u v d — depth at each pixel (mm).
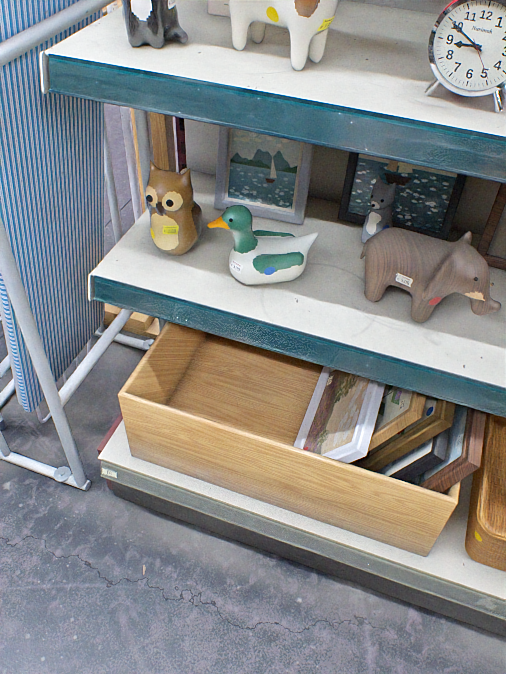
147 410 1052
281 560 1244
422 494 934
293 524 1102
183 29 782
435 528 987
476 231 1077
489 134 597
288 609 1174
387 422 1031
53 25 822
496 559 1019
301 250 932
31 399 1295
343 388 1199
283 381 1328
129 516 1304
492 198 1024
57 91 727
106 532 1276
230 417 1255
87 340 1478
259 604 1179
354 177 1042
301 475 1020
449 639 1142
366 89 664
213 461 1092
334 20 824
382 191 965
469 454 899
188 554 1247
